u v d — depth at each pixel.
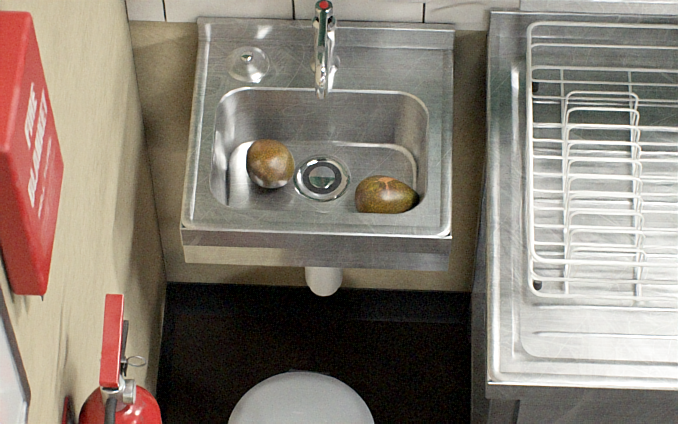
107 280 2.982
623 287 2.849
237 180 3.127
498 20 3.055
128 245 3.209
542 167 2.963
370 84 3.074
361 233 2.927
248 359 3.808
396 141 3.154
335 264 3.003
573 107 3.022
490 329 2.805
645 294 2.843
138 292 3.357
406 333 3.836
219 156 3.062
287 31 3.089
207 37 3.111
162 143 3.400
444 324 3.846
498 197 2.926
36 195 2.135
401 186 3.042
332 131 3.144
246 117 3.124
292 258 2.994
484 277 3.607
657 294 2.843
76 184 2.660
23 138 2.050
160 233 3.642
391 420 3.735
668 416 2.834
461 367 3.794
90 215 2.793
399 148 3.156
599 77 3.052
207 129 3.031
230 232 2.937
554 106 3.023
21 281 2.194
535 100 3.027
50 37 2.425
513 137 2.986
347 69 3.090
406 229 2.928
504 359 2.780
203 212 2.949
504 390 2.777
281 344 3.825
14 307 2.247
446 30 3.071
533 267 2.869
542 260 2.726
